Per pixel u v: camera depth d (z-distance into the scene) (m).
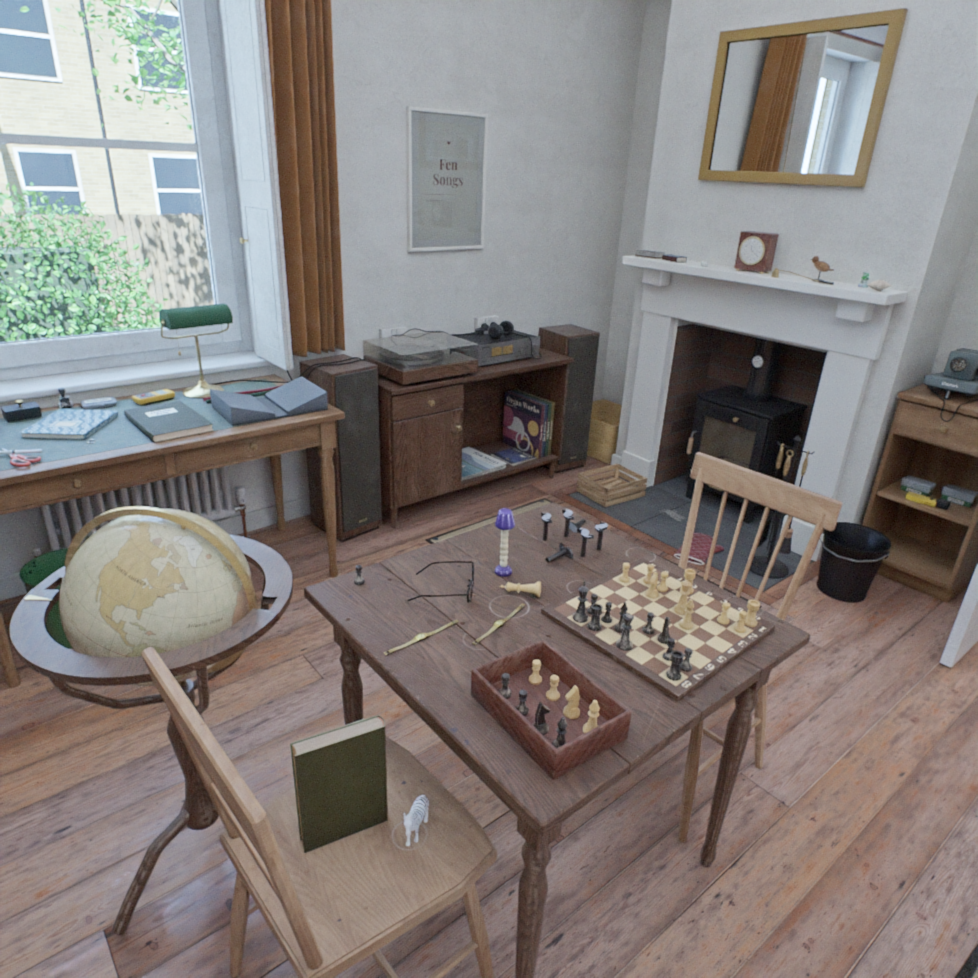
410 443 3.262
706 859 1.792
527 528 1.899
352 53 2.898
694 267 3.266
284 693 2.338
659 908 1.701
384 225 3.258
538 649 1.348
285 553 3.172
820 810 1.986
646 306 3.706
